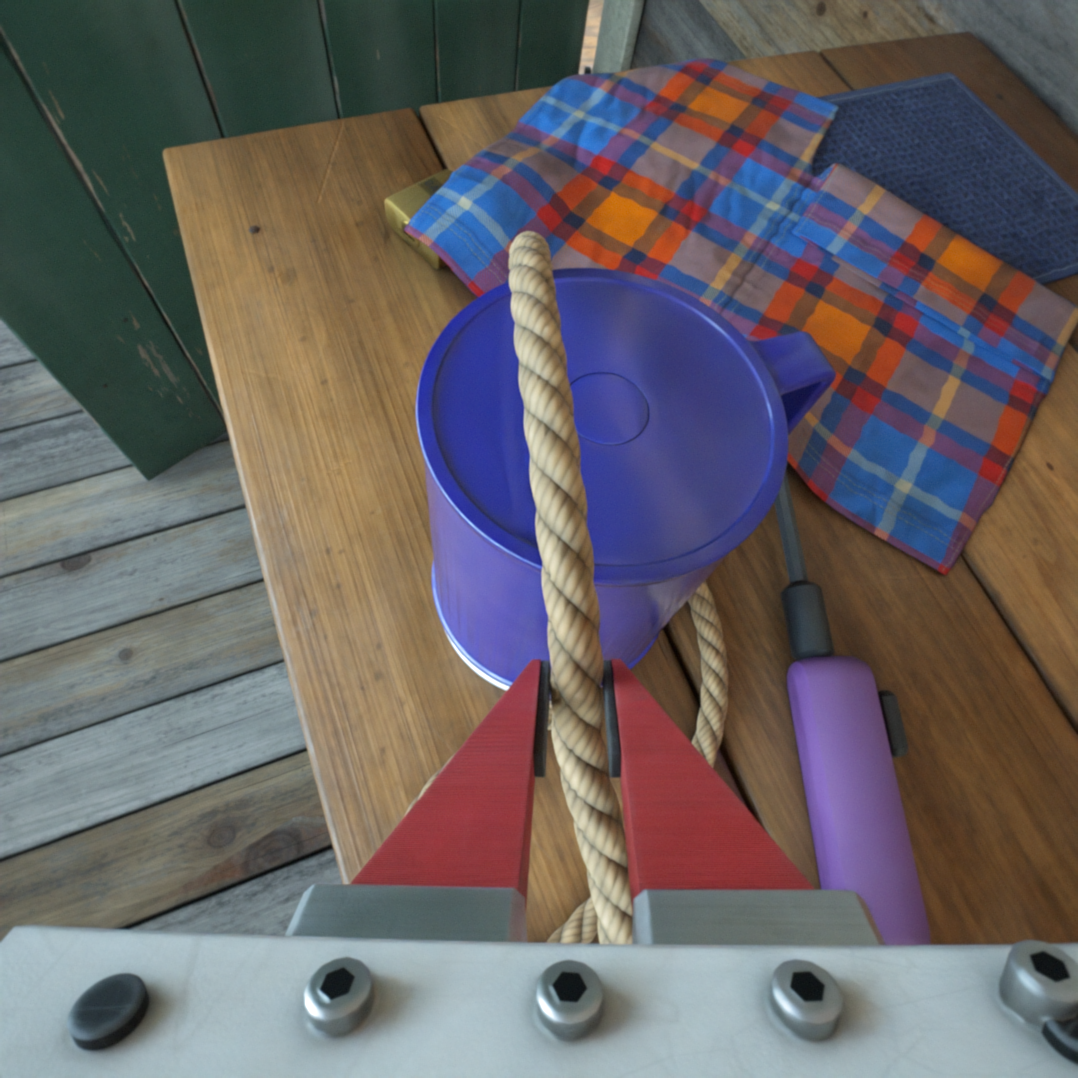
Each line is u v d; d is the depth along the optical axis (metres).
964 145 0.462
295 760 0.940
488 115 0.428
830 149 0.444
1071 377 0.382
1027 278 0.400
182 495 1.089
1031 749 0.287
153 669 0.972
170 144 0.723
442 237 0.349
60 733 0.923
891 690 0.292
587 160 0.412
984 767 0.282
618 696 0.130
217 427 1.103
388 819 0.252
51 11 0.565
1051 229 0.433
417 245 0.363
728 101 0.454
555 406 0.136
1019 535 0.333
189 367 0.969
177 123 0.713
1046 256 0.421
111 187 0.711
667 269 0.380
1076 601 0.320
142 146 0.704
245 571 1.046
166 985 0.058
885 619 0.306
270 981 0.058
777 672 0.291
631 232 0.391
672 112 0.442
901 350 0.373
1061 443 0.360
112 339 0.845
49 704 0.937
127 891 0.853
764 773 0.273
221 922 0.850
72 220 0.707
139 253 0.789
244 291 0.350
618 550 0.153
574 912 0.240
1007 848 0.269
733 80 0.467
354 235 0.373
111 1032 0.053
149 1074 0.051
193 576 1.035
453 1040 0.053
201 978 0.059
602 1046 0.053
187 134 0.729
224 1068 0.051
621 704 0.127
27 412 1.125
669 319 0.184
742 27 0.793
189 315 0.904
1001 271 0.399
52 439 1.109
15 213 0.662
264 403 0.323
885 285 0.389
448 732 0.268
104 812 0.888
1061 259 0.421
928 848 0.266
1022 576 0.323
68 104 0.627
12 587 1.000
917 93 0.482
